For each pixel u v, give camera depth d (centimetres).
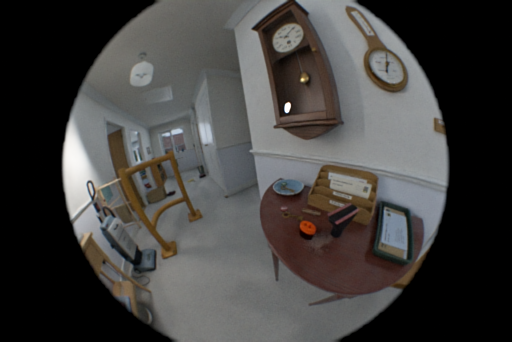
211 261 77.2
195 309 26.1
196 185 268.4
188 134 424.3
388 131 18.8
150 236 94.7
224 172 188.6
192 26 34.4
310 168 53.3
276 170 75.3
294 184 56.5
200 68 117.3
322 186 37.4
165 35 28.9
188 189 249.0
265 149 77.9
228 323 19.8
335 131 37.3
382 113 18.7
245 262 76.9
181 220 137.5
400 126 13.8
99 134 42.7
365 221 21.5
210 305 33.4
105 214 35.6
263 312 30.2
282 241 27.3
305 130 40.0
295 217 35.8
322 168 43.9
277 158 71.1
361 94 22.6
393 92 11.3
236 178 205.5
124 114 112.1
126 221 58.9
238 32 50.1
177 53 64.8
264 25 25.2
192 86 166.5
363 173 28.9
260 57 50.1
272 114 62.2
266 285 53.2
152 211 156.1
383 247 10.3
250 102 74.1
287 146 61.4
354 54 15.6
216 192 219.4
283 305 33.9
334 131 37.7
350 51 15.9
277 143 67.0
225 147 181.2
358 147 31.1
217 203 179.7
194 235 110.3
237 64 132.6
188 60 87.6
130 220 63.2
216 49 84.6
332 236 23.7
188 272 60.8
